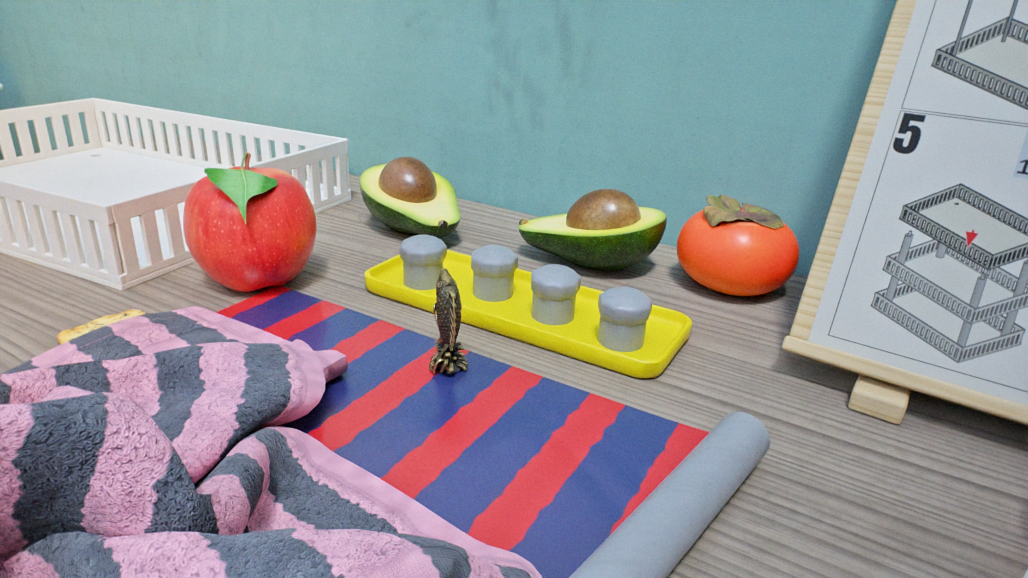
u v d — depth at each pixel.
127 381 0.278
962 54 0.347
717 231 0.433
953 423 0.331
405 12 0.602
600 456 0.294
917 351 0.337
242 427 0.262
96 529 0.198
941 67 0.351
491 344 0.382
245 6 0.697
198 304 0.411
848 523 0.265
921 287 0.341
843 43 0.441
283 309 0.408
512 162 0.598
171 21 0.761
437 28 0.591
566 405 0.329
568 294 0.391
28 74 0.949
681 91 0.503
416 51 0.610
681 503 0.237
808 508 0.272
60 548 0.191
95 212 0.406
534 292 0.396
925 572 0.244
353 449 0.291
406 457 0.288
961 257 0.334
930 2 0.358
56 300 0.407
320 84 0.680
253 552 0.170
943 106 0.348
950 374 0.329
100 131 0.723
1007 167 0.331
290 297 0.423
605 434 0.309
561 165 0.574
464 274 0.461
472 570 0.175
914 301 0.341
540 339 0.377
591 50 0.528
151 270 0.438
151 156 0.702
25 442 0.177
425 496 0.267
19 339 0.363
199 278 0.445
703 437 0.309
